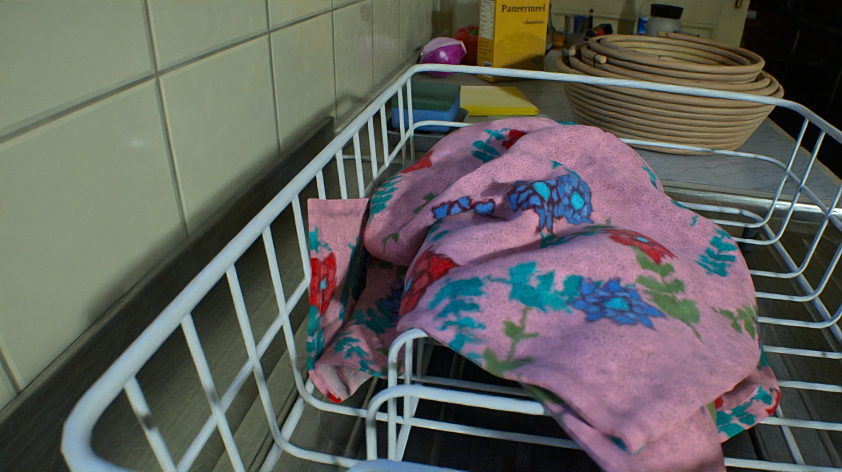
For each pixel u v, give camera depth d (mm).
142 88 289
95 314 274
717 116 577
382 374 271
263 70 428
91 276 268
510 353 179
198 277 174
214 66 358
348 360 266
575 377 160
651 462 148
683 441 156
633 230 249
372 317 301
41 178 229
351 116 631
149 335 149
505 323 189
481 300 196
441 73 906
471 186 275
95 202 265
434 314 199
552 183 256
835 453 263
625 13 2293
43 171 229
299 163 504
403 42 877
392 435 221
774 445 272
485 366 177
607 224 275
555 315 192
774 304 386
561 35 2145
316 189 525
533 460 268
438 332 190
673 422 153
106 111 264
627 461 145
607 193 292
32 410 225
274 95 454
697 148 450
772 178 585
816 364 328
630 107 603
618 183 287
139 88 287
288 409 291
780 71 5503
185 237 351
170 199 330
